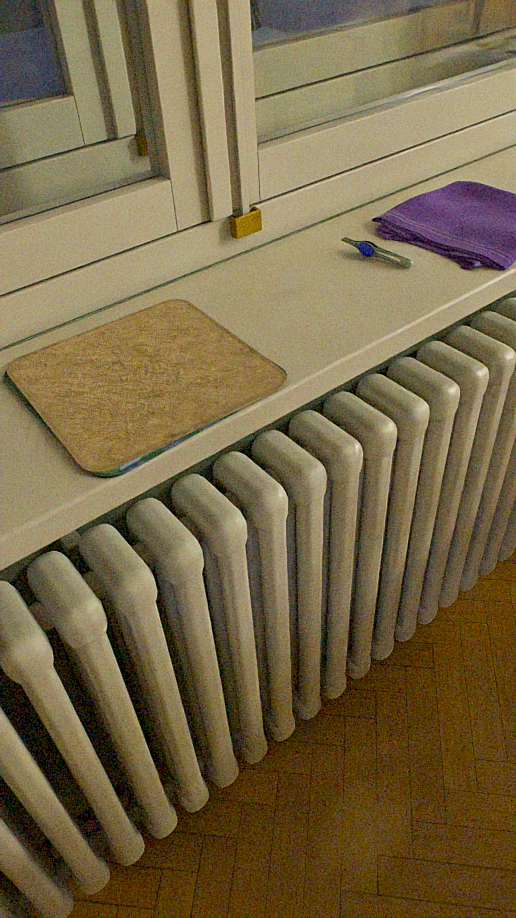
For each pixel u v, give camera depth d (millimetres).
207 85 648
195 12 605
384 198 892
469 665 1390
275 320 680
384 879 1114
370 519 930
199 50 626
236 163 725
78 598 660
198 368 617
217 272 762
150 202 685
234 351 635
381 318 672
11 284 639
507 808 1185
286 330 665
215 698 904
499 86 925
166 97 639
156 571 771
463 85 881
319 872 1127
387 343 653
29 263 639
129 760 851
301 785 1232
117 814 902
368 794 1214
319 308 693
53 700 685
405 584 1164
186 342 650
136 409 577
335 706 1340
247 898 1104
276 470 803
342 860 1138
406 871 1121
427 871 1120
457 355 929
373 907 1086
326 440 817
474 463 1064
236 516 735
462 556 1220
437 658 1406
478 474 1075
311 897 1101
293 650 1075
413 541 1083
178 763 943
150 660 761
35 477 527
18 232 617
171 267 742
